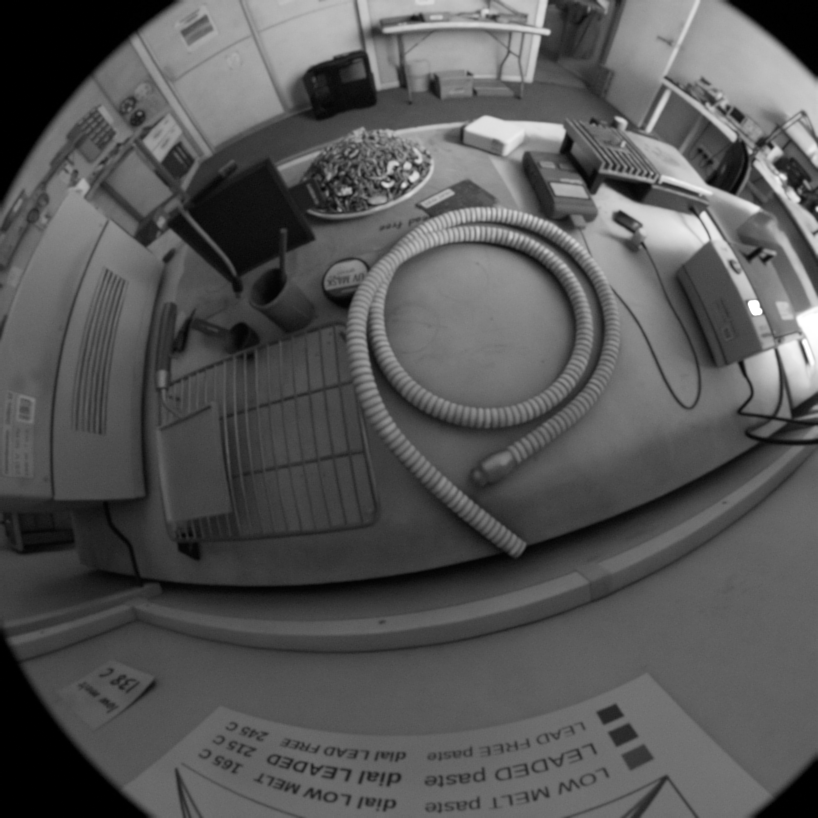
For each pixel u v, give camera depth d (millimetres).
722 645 63
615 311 256
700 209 282
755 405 260
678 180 242
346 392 262
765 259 199
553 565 225
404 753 61
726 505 161
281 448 254
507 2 606
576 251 269
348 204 269
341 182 254
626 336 271
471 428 257
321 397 261
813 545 68
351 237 288
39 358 78
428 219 291
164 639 120
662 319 275
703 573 121
